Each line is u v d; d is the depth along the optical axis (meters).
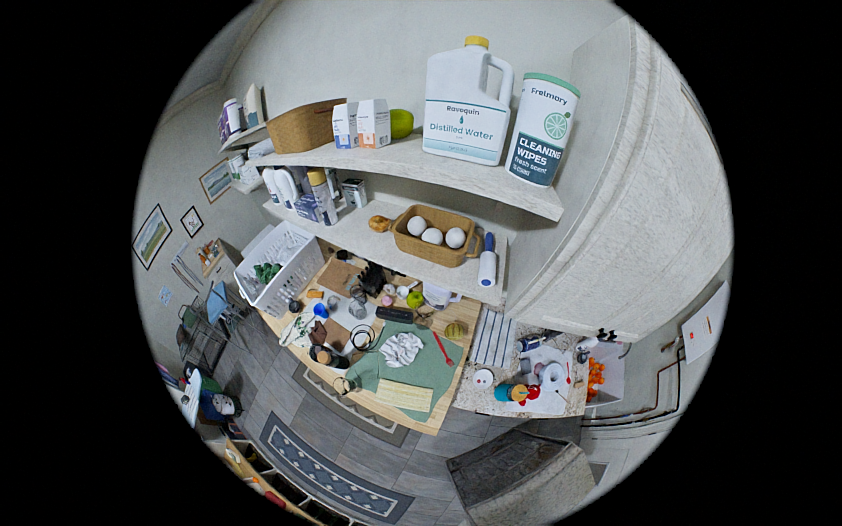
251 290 0.663
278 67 0.323
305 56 0.304
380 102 0.290
